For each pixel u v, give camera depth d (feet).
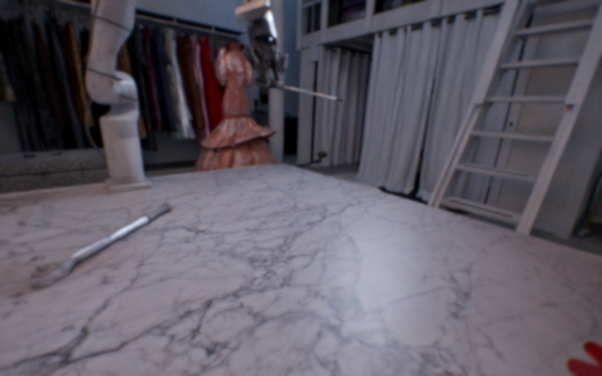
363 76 17.156
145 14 13.796
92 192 2.645
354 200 2.702
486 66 7.263
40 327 1.060
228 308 1.197
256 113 19.676
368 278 1.449
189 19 15.559
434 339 1.074
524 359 1.000
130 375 0.887
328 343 1.037
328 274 1.471
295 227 2.038
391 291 1.351
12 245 1.641
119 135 2.592
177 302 1.221
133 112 2.676
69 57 12.226
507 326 1.154
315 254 1.669
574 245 7.766
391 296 1.315
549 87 8.035
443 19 9.898
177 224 2.013
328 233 1.959
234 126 11.557
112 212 2.186
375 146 13.299
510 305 1.283
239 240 1.808
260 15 2.290
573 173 7.917
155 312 1.158
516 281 1.472
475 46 9.280
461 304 1.278
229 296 1.272
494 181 9.443
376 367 0.947
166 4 14.706
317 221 2.162
